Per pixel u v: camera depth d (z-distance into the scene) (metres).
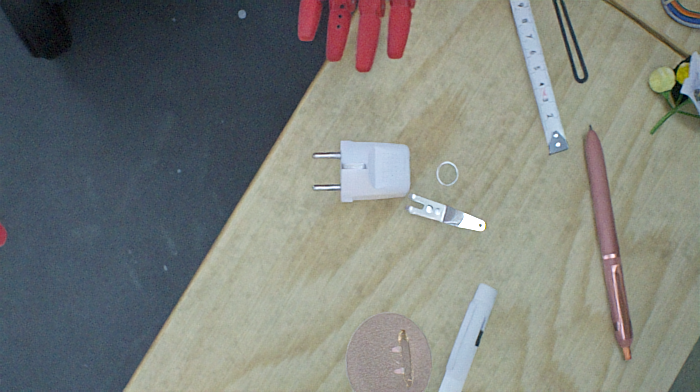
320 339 0.857
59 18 1.589
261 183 0.869
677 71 0.867
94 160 1.600
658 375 0.854
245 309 0.859
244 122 1.606
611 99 0.876
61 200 1.594
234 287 0.861
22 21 1.458
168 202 1.594
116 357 1.571
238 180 1.597
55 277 1.583
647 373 0.854
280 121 1.606
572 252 0.864
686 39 0.881
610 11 0.883
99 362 1.570
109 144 1.602
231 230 0.865
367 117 0.874
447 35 0.881
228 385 0.853
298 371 0.854
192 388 0.853
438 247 0.864
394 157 0.841
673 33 0.881
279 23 1.621
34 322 1.576
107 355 1.571
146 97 1.609
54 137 1.603
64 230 1.589
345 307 0.859
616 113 0.875
